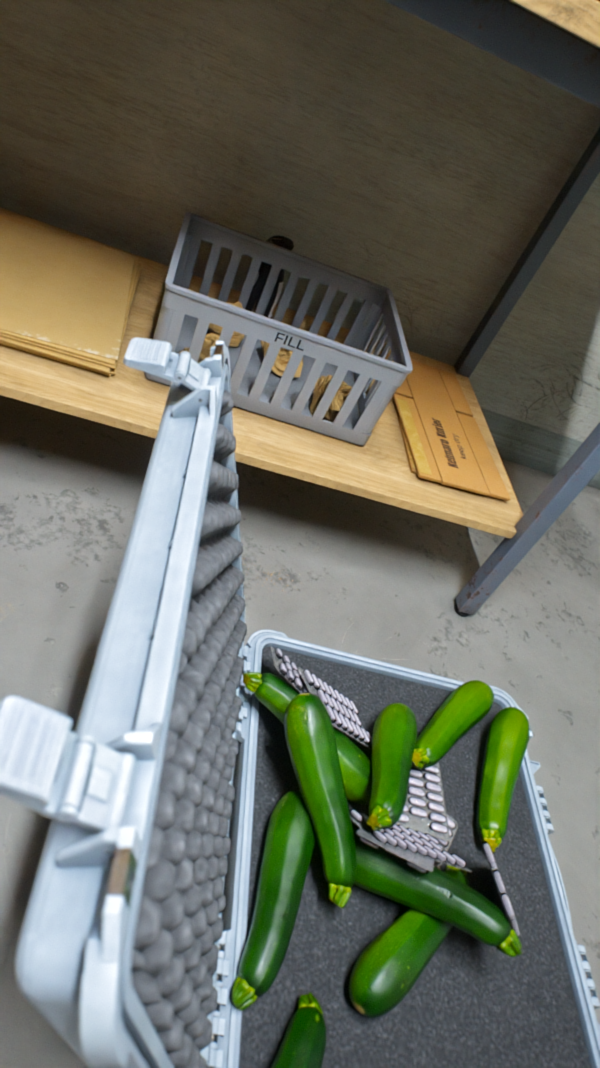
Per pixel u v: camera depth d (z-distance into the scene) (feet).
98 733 1.150
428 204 4.584
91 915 0.943
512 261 4.864
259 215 4.601
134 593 1.380
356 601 4.116
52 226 4.471
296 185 4.480
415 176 4.463
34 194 4.471
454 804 2.760
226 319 3.406
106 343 3.611
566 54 2.351
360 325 4.479
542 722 3.981
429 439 4.233
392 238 4.731
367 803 2.620
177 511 1.558
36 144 4.273
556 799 3.624
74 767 0.977
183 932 1.362
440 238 4.740
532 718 3.974
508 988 2.327
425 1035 2.132
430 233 4.715
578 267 4.908
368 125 4.255
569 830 3.514
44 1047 2.175
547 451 6.023
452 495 3.971
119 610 1.349
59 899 0.961
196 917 1.595
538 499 3.828
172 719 1.238
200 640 1.485
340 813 2.258
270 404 3.753
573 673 4.388
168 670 1.198
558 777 3.735
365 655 3.839
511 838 2.747
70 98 4.111
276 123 4.233
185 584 1.347
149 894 1.113
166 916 1.235
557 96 4.177
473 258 4.842
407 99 4.165
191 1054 1.385
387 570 4.423
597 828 3.590
